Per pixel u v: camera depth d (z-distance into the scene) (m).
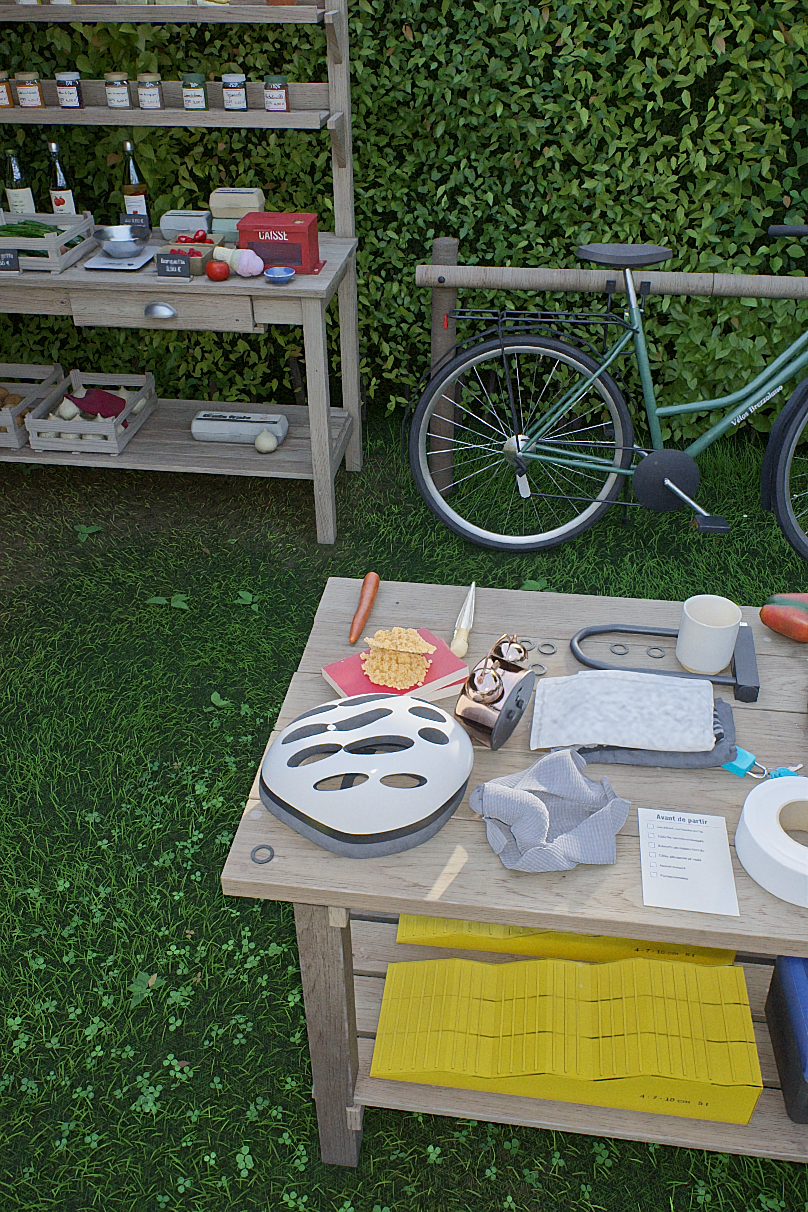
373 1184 1.585
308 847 1.171
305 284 2.721
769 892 1.114
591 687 1.341
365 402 3.932
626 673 1.369
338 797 1.122
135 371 4.043
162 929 1.959
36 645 2.745
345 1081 1.450
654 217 3.179
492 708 1.234
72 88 2.901
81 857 2.128
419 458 3.030
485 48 2.962
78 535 3.215
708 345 3.413
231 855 1.162
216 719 2.501
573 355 2.844
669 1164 1.607
